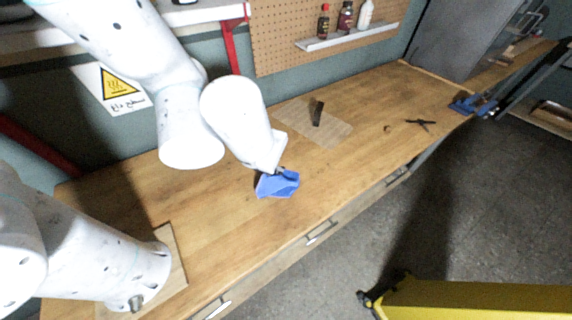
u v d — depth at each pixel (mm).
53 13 193
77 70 538
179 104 308
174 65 297
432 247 1385
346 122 930
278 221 612
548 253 1377
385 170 750
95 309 453
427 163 1880
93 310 465
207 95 291
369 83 1167
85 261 313
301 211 635
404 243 1398
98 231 340
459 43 1105
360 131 891
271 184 654
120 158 763
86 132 645
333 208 644
